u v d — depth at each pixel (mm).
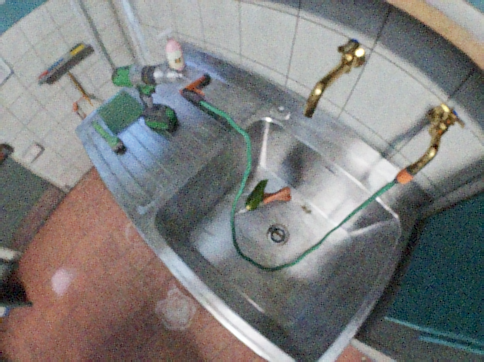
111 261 1269
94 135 617
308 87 524
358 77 388
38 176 1137
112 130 606
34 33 530
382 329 339
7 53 458
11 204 976
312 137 576
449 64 196
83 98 1140
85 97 1090
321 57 418
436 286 220
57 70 775
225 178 710
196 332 1088
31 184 1102
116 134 608
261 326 440
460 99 218
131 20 844
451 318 146
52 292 1124
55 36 662
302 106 575
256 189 740
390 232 497
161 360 992
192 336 1076
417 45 225
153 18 717
